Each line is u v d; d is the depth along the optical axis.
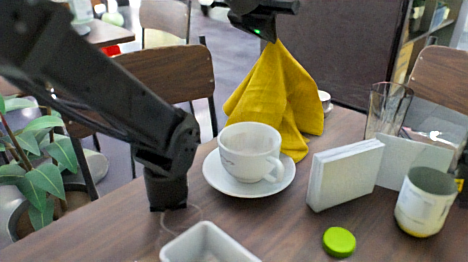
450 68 0.966
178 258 0.365
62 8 0.252
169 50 0.936
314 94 0.652
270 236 0.424
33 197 0.946
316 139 0.633
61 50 0.264
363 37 2.041
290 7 0.433
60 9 0.251
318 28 2.216
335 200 0.466
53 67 0.263
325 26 2.177
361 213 0.460
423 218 0.394
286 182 0.489
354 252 0.402
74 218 0.447
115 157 1.856
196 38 4.134
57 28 0.253
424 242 0.415
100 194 1.583
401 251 0.403
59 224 0.437
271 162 0.456
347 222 0.445
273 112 0.546
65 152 0.953
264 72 0.553
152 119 0.376
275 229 0.434
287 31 2.384
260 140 0.547
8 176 0.934
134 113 0.350
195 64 0.991
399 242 0.415
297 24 2.308
